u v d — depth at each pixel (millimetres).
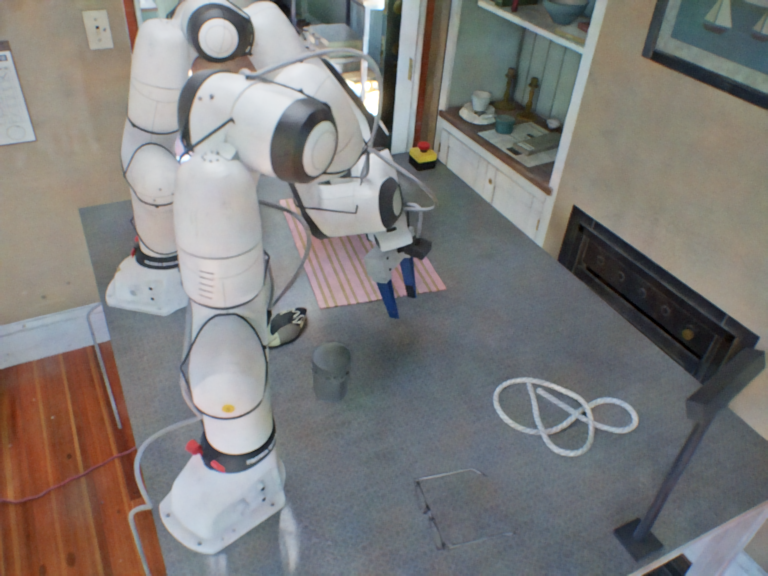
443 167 2157
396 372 1386
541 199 2220
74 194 2203
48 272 2322
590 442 1253
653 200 1795
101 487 2059
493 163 2414
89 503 2012
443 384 1366
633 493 1178
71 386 2385
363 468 1186
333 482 1158
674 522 1135
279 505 1104
